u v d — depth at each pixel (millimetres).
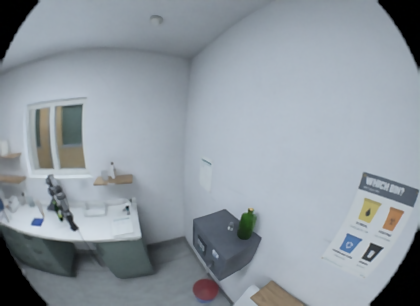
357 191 234
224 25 719
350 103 255
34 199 513
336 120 313
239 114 757
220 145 937
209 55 1013
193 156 1347
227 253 500
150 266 991
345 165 288
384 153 150
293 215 461
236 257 502
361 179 226
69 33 361
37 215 424
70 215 631
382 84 118
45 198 646
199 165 1235
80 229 665
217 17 631
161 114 1345
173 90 1357
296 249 410
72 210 828
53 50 402
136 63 1070
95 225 800
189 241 1652
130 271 863
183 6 515
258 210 641
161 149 1420
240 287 692
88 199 1016
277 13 397
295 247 417
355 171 252
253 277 601
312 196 396
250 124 688
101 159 1074
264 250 572
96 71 860
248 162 711
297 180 462
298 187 456
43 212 524
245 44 646
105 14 392
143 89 1183
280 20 402
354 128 254
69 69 665
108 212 1041
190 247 1627
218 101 935
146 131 1294
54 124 732
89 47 699
